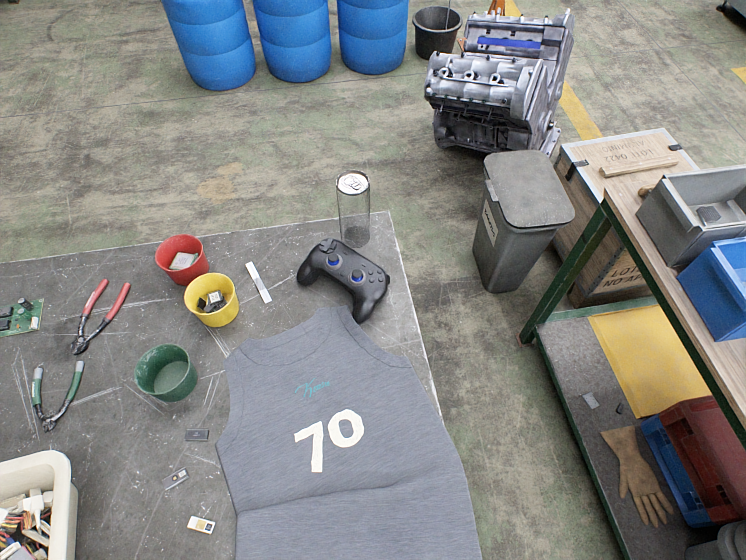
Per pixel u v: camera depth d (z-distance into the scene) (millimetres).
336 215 2117
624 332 1603
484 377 1696
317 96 2593
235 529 651
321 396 752
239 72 2553
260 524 635
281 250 918
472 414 1621
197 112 2513
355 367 779
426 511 661
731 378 839
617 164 1623
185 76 2690
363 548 635
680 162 1662
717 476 1140
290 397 750
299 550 632
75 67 2734
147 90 2616
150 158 2316
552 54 1917
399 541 640
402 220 2102
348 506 648
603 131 2442
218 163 2298
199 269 853
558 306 1860
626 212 1055
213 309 822
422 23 2796
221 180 2235
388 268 895
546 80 1778
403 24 2527
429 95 1882
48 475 644
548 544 1406
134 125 2452
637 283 1755
